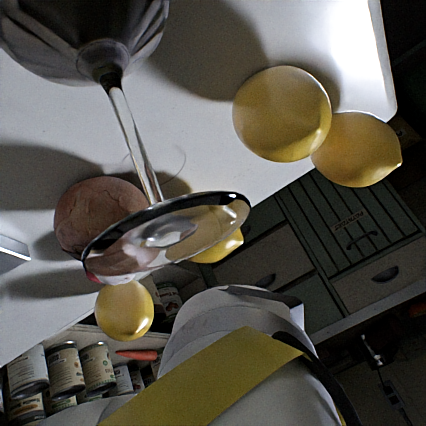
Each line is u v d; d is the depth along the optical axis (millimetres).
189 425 136
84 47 199
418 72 1890
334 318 1669
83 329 1072
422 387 1982
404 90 1919
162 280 1803
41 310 515
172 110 327
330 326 1652
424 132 2001
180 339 195
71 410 162
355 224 1737
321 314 1695
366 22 332
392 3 1649
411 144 1795
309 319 1710
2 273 390
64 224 321
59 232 327
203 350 170
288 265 1810
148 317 479
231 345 170
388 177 2178
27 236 388
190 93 320
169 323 1737
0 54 247
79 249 322
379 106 429
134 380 1447
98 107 299
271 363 156
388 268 1635
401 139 1828
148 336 1298
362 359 2087
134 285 489
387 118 453
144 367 1554
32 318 523
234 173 428
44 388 997
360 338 1877
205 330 188
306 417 139
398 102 2088
